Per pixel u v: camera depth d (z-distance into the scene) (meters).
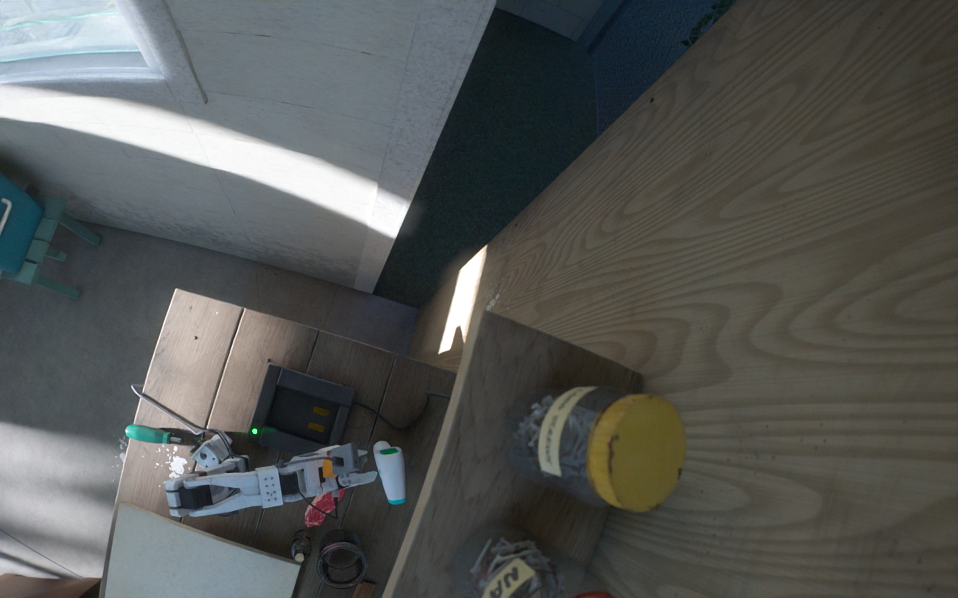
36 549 1.561
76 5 1.631
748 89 0.150
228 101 0.607
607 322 0.342
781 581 0.100
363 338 1.625
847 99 0.073
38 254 1.198
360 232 1.063
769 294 0.151
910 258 0.056
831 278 0.103
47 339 1.620
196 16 0.397
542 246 0.545
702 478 0.182
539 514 0.261
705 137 0.209
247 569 0.654
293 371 0.687
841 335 0.096
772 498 0.124
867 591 0.054
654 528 0.210
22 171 1.117
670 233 0.259
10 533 1.564
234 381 0.736
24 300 1.631
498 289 0.707
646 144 0.299
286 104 0.588
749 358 0.163
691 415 0.207
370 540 0.721
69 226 1.399
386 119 0.557
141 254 1.643
